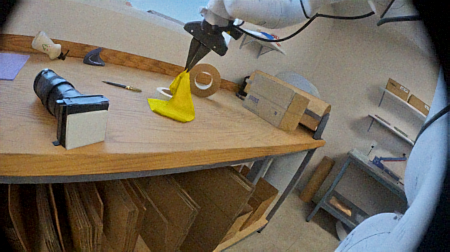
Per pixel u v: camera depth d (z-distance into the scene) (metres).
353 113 2.201
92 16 0.737
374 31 1.912
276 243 1.519
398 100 1.660
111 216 0.772
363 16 0.280
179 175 1.006
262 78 1.058
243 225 1.300
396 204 1.701
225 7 0.369
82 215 0.581
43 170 0.223
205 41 0.505
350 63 2.203
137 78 0.821
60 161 0.240
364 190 2.041
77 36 0.739
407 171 0.119
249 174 0.834
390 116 1.856
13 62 0.410
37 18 0.548
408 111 1.676
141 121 0.457
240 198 0.773
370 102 2.043
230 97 1.291
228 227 0.822
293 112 1.021
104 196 0.817
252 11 0.337
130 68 0.964
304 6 0.320
